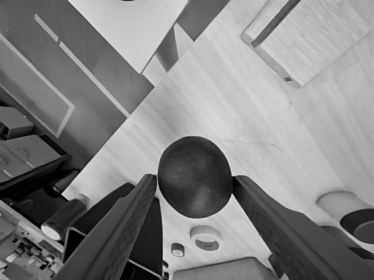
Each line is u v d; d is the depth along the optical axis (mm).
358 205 192
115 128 1263
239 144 229
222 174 62
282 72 167
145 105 240
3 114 1314
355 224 182
